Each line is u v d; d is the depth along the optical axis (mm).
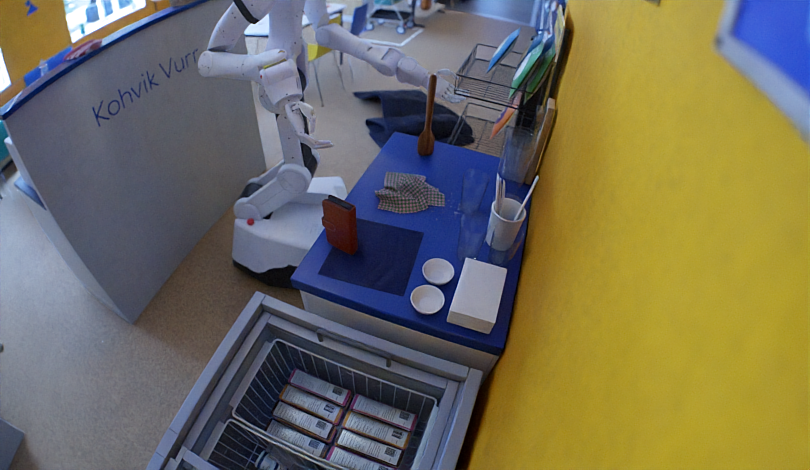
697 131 199
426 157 1319
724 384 117
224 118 2055
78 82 1023
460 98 1375
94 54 1037
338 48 1381
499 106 3603
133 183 1522
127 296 1635
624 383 222
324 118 3222
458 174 1262
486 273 910
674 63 245
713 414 117
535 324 599
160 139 1615
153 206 1702
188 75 1644
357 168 2731
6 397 1167
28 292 1699
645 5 327
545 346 485
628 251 292
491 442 593
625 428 195
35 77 2914
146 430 1332
